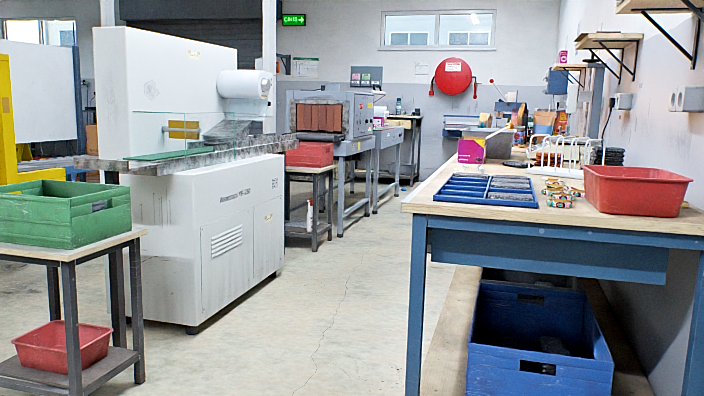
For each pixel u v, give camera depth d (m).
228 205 2.808
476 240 1.581
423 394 1.774
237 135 3.116
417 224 1.529
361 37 7.983
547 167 2.316
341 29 8.044
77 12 9.190
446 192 1.633
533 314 2.174
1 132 3.250
